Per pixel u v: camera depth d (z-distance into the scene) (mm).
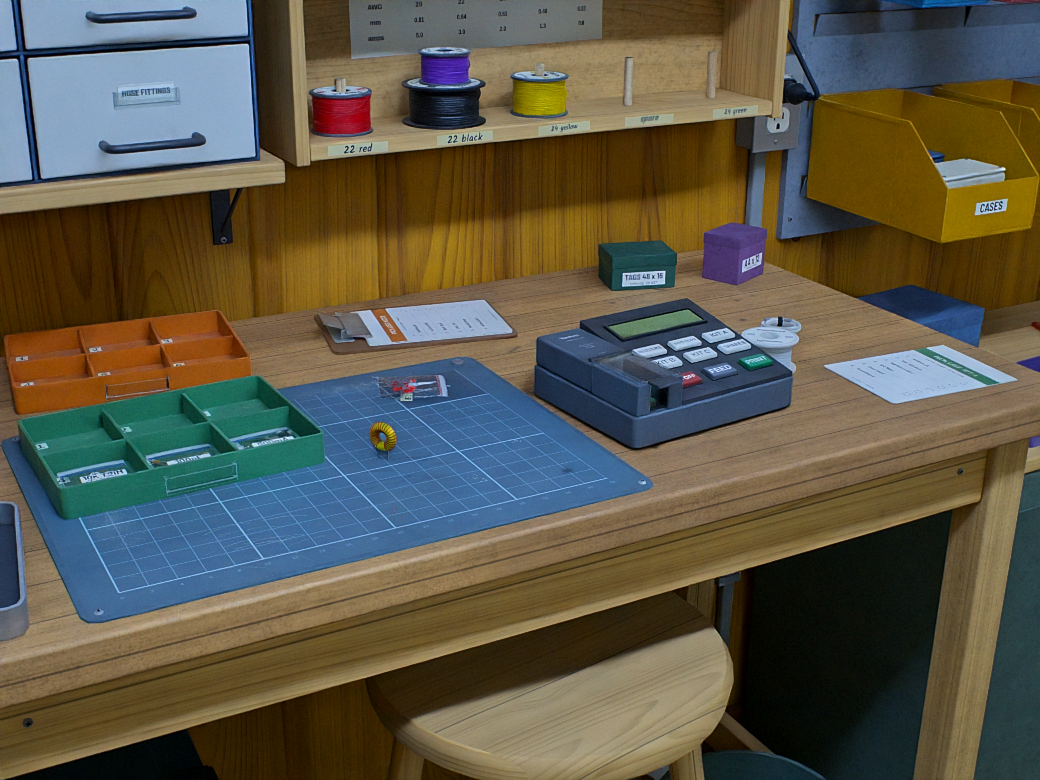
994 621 1349
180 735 1367
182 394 1158
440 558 954
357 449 1109
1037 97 1787
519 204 1542
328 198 1427
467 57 1357
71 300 1331
